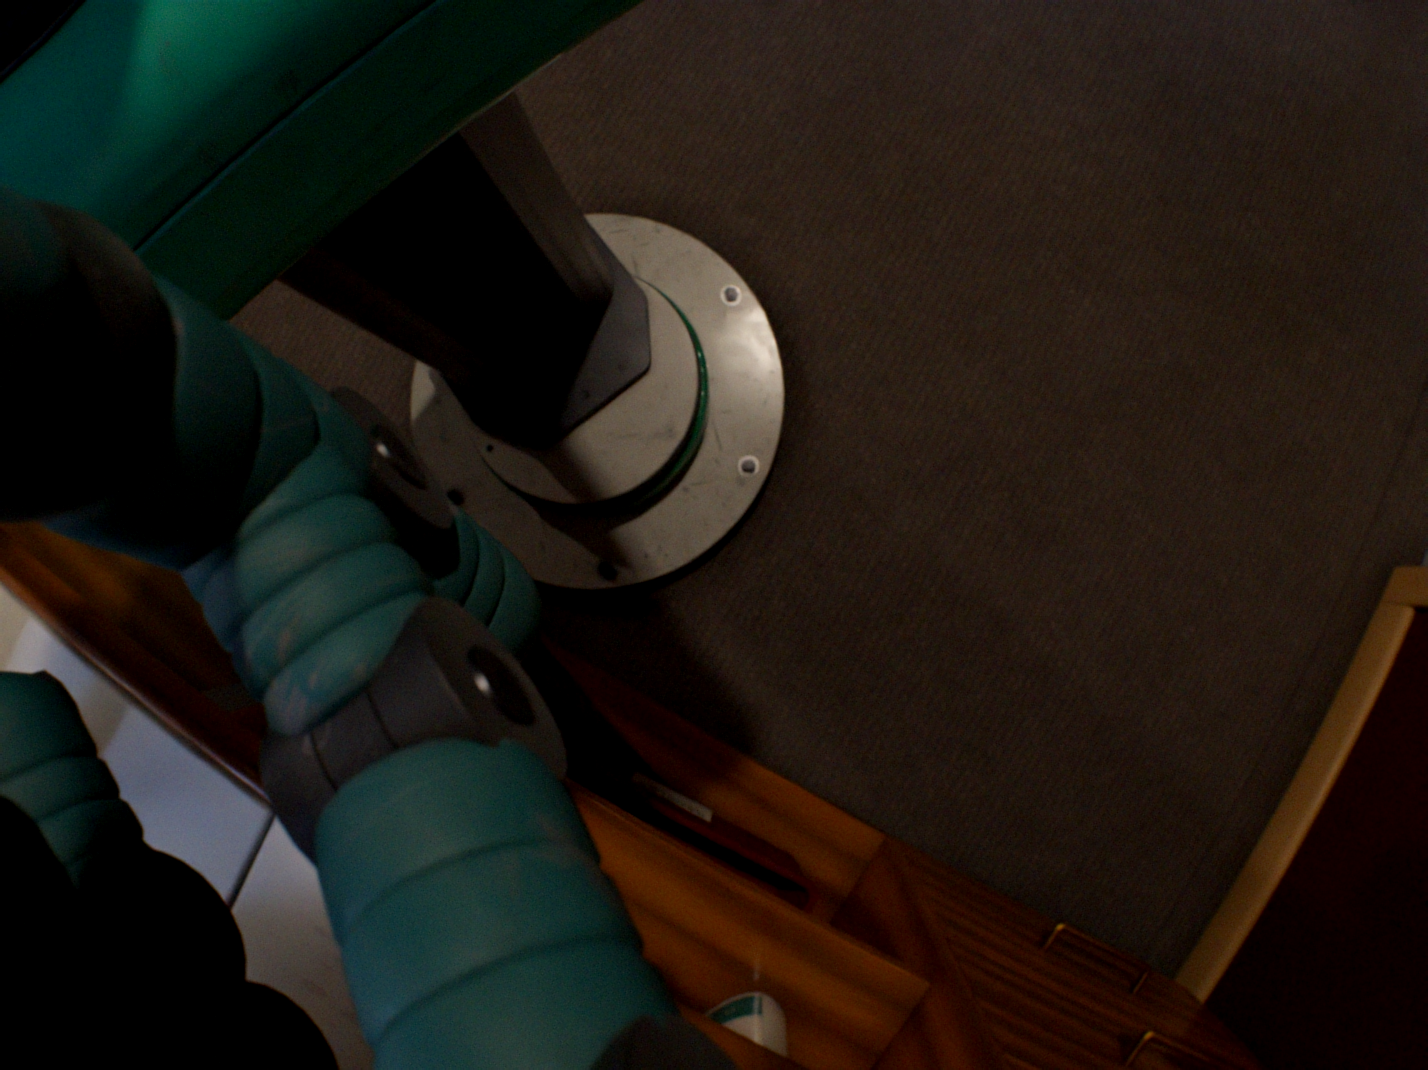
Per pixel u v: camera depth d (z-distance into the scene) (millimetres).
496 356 898
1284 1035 831
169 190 140
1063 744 1096
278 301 1177
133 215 138
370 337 1167
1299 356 1096
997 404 1118
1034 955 812
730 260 1144
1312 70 1109
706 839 1015
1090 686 1097
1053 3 1135
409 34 147
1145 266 1114
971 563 1112
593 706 1033
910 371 1126
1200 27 1121
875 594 1117
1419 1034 655
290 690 55
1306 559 1085
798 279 1138
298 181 162
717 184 1149
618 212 1155
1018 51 1135
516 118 564
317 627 55
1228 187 1111
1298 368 1096
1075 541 1105
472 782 51
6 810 58
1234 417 1099
